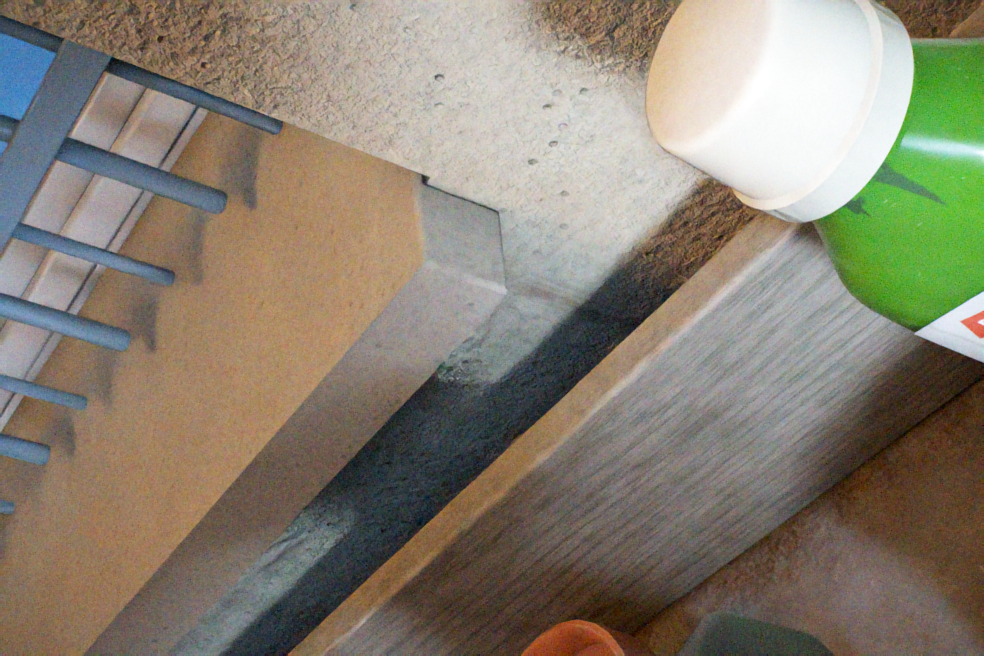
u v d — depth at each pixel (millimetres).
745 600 709
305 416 676
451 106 601
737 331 587
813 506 691
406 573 716
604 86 599
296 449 695
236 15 557
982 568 570
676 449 647
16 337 996
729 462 659
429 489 813
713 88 360
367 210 656
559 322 712
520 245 668
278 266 724
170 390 808
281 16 559
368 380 660
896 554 639
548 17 570
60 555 902
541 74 591
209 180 830
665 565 724
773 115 353
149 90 850
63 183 919
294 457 700
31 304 804
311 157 720
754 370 608
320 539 844
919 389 627
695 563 725
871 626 639
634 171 637
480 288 618
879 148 362
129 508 821
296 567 865
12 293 992
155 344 844
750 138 357
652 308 709
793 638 135
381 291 628
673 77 377
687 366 602
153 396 828
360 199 665
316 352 667
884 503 653
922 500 635
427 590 724
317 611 907
